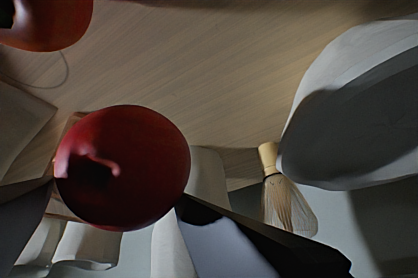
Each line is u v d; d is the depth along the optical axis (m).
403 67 0.098
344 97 0.109
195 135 0.239
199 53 0.163
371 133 0.158
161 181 0.086
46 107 0.197
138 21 0.143
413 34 0.090
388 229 0.296
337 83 0.106
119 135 0.081
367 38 0.117
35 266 0.361
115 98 0.193
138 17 0.141
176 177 0.093
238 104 0.206
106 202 0.079
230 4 0.138
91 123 0.084
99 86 0.182
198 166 0.233
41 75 0.171
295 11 0.143
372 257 0.290
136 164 0.080
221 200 0.218
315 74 0.143
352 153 0.180
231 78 0.183
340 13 0.146
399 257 0.277
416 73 0.108
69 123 0.205
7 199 0.056
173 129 0.101
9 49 0.153
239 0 0.136
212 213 0.095
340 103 0.112
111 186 0.079
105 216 0.081
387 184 0.323
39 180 0.082
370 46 0.106
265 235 0.073
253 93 0.197
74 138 0.082
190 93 0.193
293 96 0.202
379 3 0.142
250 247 0.076
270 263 0.069
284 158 0.152
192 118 0.218
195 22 0.146
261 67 0.176
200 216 0.102
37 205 0.077
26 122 0.210
